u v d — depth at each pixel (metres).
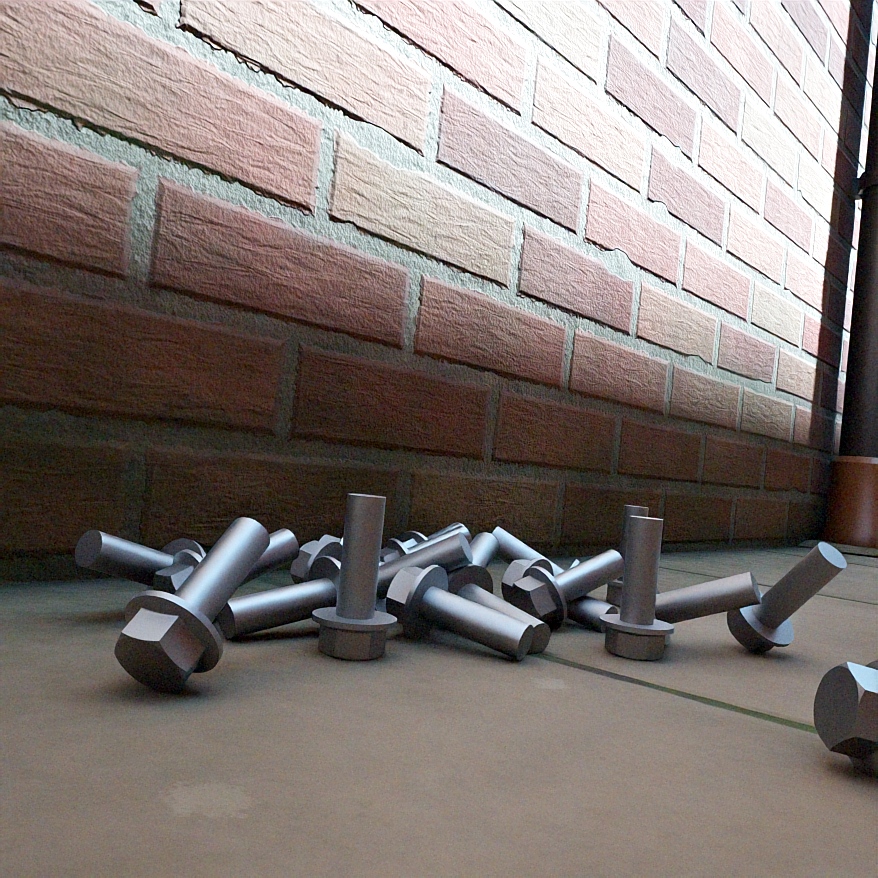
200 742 0.229
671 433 0.992
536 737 0.262
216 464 0.512
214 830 0.179
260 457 0.537
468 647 0.381
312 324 0.563
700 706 0.319
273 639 0.358
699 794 0.228
